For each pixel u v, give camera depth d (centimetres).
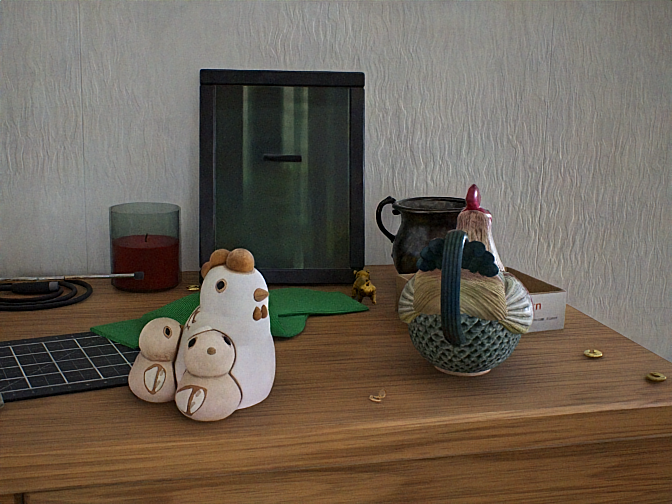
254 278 62.1
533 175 110.7
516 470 66.3
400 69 104.0
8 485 56.1
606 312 117.2
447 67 105.3
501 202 110.5
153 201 100.6
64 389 65.1
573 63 108.9
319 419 61.6
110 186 99.2
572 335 81.2
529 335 80.9
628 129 112.4
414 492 64.7
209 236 94.5
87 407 62.6
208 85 94.5
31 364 69.9
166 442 58.1
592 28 108.5
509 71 107.2
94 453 57.0
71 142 97.2
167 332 62.6
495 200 110.2
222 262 62.6
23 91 95.0
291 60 100.9
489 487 66.1
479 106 107.2
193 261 103.1
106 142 98.1
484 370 70.0
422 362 73.3
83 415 61.3
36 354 72.2
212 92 94.4
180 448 58.3
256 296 61.6
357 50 102.4
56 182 97.7
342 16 101.2
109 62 96.4
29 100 95.3
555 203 112.2
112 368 69.5
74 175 98.0
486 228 71.4
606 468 68.1
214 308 61.5
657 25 110.4
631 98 111.6
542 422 64.2
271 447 59.7
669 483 69.8
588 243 114.4
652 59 111.2
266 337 63.8
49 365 69.8
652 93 112.2
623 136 112.5
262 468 59.9
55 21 94.3
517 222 111.5
